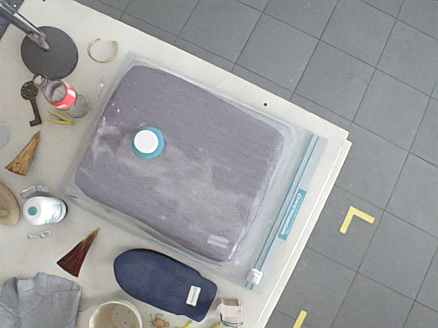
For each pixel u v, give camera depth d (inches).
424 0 60.34
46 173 26.78
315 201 26.51
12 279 25.02
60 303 25.22
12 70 27.94
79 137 27.17
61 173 26.78
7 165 25.85
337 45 59.01
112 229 26.21
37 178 26.73
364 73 58.33
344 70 58.39
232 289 25.63
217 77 27.82
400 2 60.24
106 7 59.98
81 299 25.50
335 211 55.20
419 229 54.78
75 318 24.99
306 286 53.63
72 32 28.38
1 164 26.88
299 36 59.21
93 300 25.49
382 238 54.60
